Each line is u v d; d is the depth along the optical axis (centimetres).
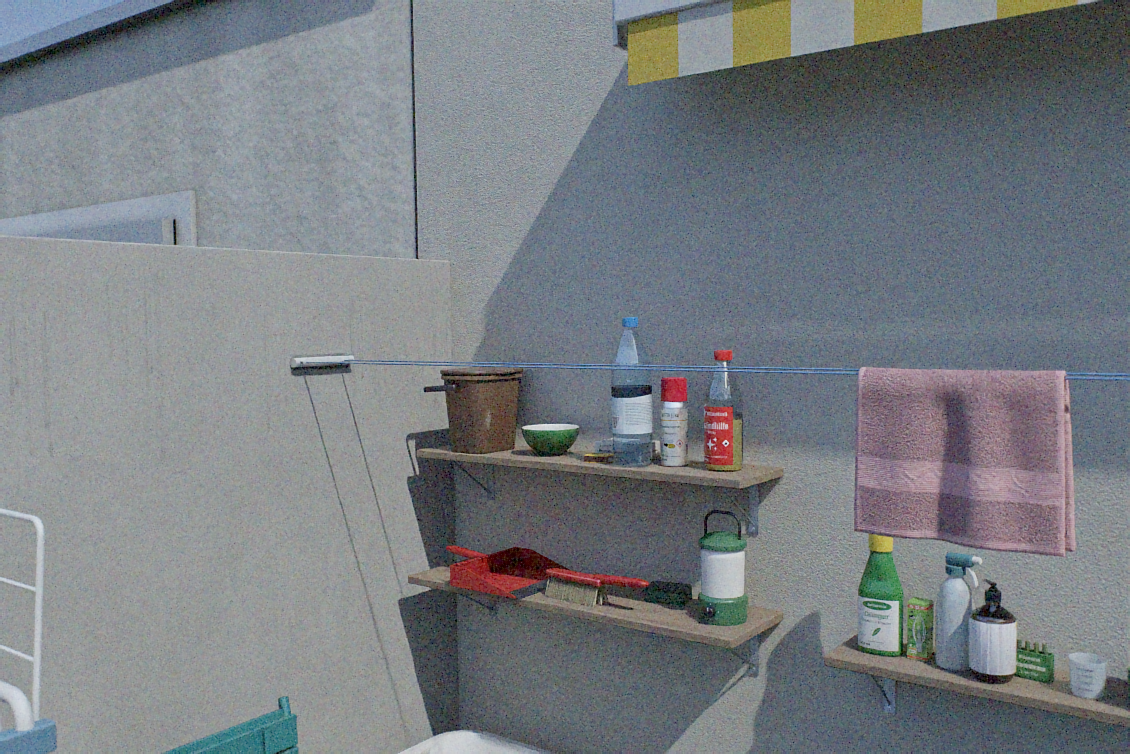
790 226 210.9
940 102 191.3
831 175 204.9
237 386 218.0
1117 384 175.9
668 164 227.7
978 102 187.2
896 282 198.2
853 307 203.7
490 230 260.6
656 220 230.4
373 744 251.8
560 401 249.8
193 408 209.7
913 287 196.2
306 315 232.2
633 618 212.4
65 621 189.5
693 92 222.9
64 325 188.0
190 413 209.2
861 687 207.0
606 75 236.5
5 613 180.8
